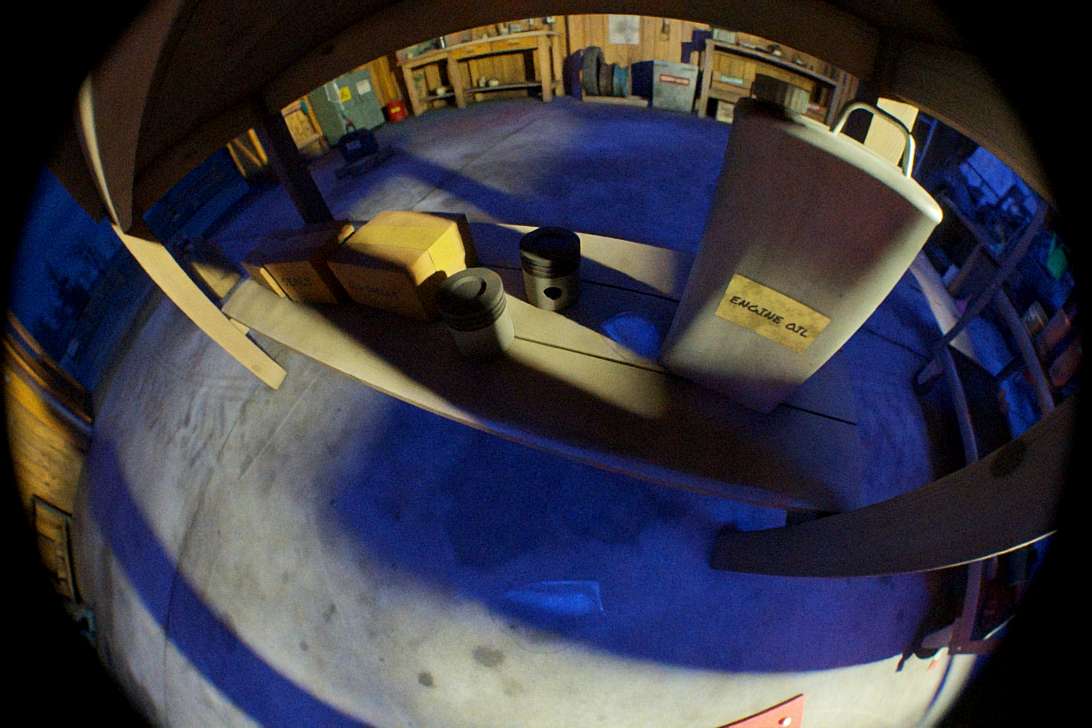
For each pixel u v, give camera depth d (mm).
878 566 116
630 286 434
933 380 453
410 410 677
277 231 549
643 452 300
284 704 234
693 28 1705
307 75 342
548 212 1107
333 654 354
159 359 977
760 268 192
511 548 500
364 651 369
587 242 502
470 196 1260
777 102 114
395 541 511
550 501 546
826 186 117
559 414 333
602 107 2335
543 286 380
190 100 132
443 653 382
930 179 864
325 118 2389
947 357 382
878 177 87
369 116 2734
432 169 1567
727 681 295
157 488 528
